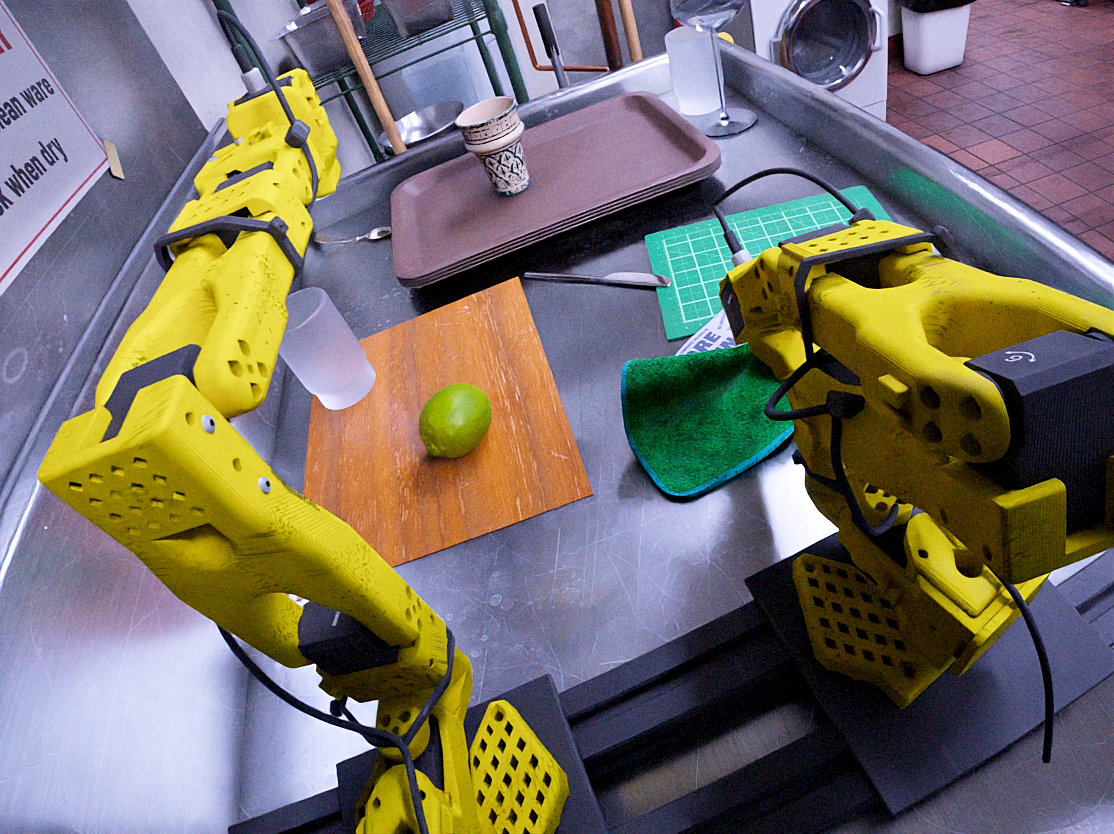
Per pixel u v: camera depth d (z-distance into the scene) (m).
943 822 0.261
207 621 0.421
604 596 0.402
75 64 0.510
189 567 0.184
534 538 0.449
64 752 0.267
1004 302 0.161
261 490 0.178
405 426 0.573
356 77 2.146
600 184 0.740
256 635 0.220
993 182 1.874
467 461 0.519
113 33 0.593
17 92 0.417
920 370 0.143
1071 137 1.921
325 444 0.591
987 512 0.134
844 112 0.626
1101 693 0.271
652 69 0.894
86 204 0.481
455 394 0.495
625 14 1.159
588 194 0.732
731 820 0.268
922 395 0.144
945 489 0.153
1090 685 0.241
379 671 0.247
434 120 1.581
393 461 0.546
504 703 0.309
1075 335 0.134
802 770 0.267
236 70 0.955
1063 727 0.268
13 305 0.371
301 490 0.559
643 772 0.323
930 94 2.367
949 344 0.182
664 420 0.457
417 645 0.250
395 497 0.516
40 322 0.393
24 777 0.239
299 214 0.260
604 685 0.323
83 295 0.447
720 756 0.317
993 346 0.169
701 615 0.374
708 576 0.390
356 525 0.508
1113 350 0.122
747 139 0.748
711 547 0.403
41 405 0.372
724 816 0.269
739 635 0.320
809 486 0.318
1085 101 2.045
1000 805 0.257
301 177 0.271
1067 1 2.666
